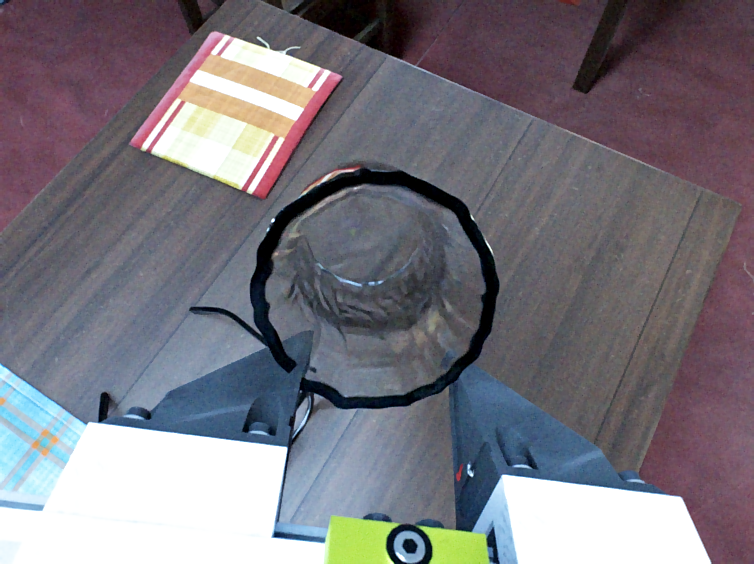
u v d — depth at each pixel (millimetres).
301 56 609
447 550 98
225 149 557
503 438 146
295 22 630
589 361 459
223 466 116
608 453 429
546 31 1829
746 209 1533
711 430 1296
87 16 1926
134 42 1868
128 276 505
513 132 558
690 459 1272
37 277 508
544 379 454
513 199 526
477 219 518
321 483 427
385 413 447
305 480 428
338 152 554
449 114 569
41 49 1868
